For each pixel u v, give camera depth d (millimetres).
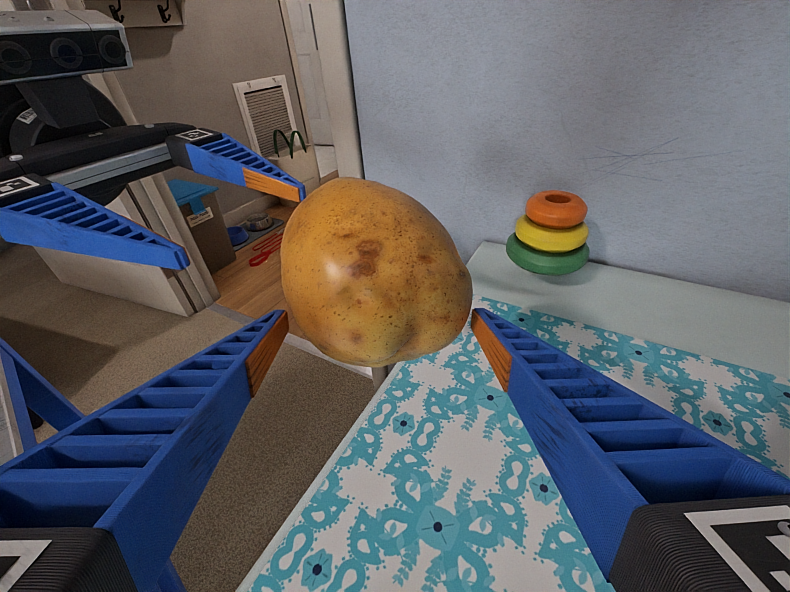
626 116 404
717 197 405
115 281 1467
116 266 1382
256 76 2000
